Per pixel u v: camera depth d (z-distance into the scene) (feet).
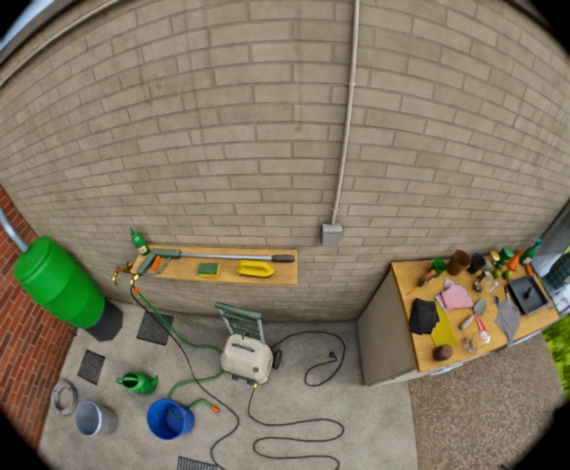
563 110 1.238
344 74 1.747
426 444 2.798
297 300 4.810
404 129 2.080
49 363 3.406
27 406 2.074
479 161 2.186
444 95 1.711
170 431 3.239
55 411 2.734
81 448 2.266
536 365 3.175
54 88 1.533
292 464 2.937
